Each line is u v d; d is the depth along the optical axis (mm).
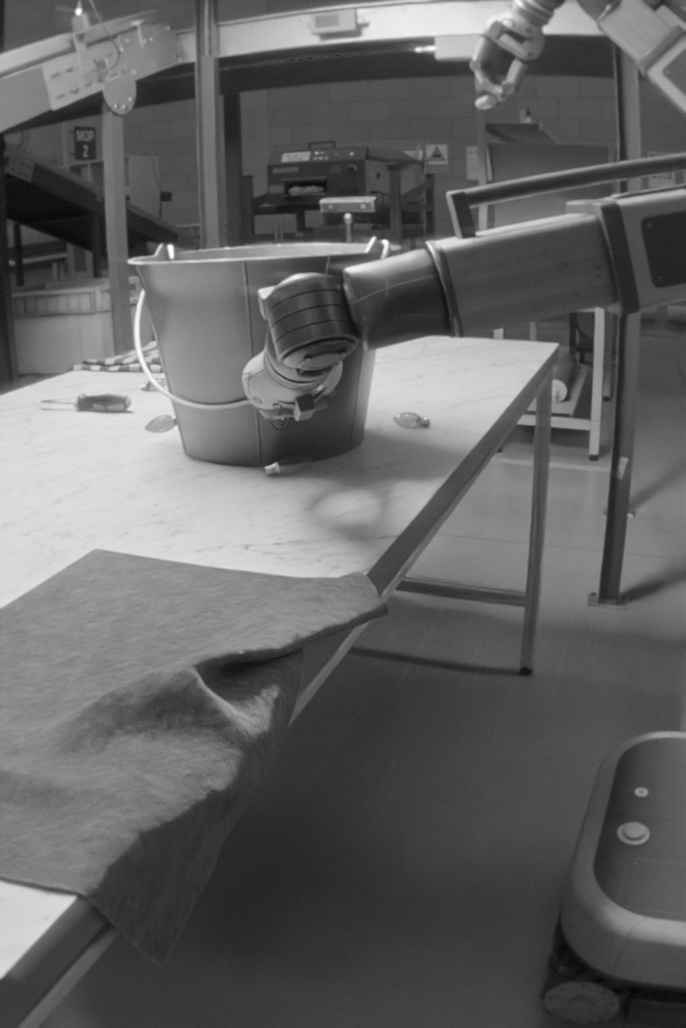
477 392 1268
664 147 6457
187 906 420
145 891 372
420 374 1408
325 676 629
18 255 4954
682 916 878
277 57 2213
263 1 7207
